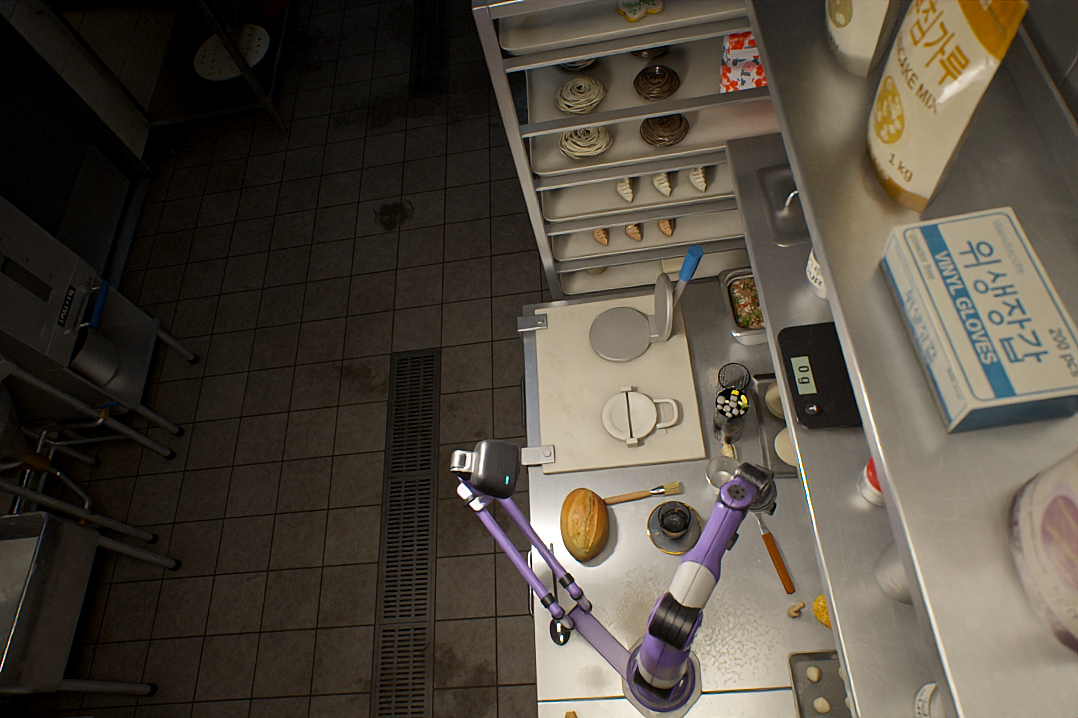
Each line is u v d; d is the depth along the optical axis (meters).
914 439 0.645
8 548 2.158
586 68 1.618
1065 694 0.539
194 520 2.577
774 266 1.135
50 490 2.672
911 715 0.825
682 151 1.455
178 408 2.820
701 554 0.963
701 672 1.297
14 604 2.067
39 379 2.137
